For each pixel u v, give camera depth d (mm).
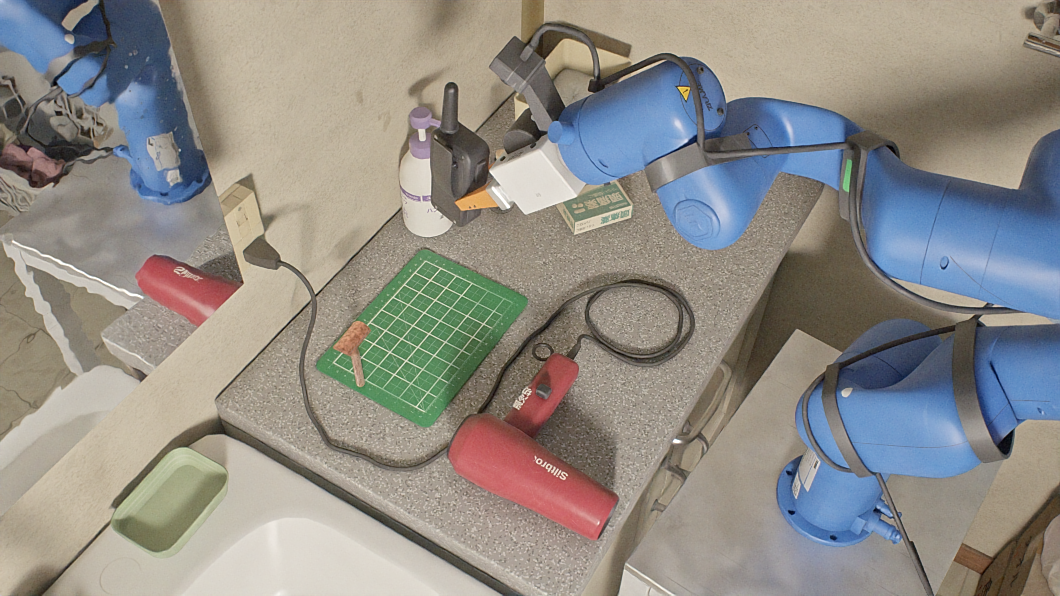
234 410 1231
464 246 1410
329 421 1223
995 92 1298
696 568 1179
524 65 854
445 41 1377
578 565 1109
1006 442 912
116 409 1090
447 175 987
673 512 1225
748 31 1434
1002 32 1242
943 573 1180
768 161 824
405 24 1272
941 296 1568
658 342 1307
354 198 1340
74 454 1060
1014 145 1334
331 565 1200
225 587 1166
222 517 1161
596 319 1330
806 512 1202
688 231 818
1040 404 859
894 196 744
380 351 1288
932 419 866
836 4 1334
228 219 1078
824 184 1522
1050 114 1279
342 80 1203
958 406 856
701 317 1335
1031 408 869
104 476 1120
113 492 1147
